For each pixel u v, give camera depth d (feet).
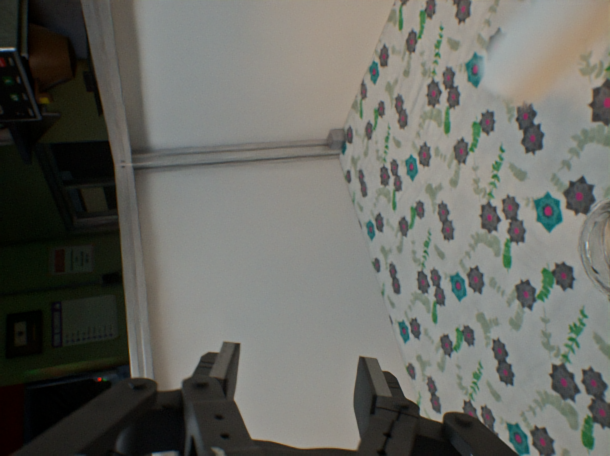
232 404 0.452
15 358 9.244
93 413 0.442
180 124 3.778
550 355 2.251
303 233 4.009
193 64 3.299
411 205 3.300
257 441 0.439
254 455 0.365
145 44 3.076
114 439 0.435
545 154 2.150
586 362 2.062
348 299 3.810
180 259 3.700
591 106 1.906
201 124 3.831
